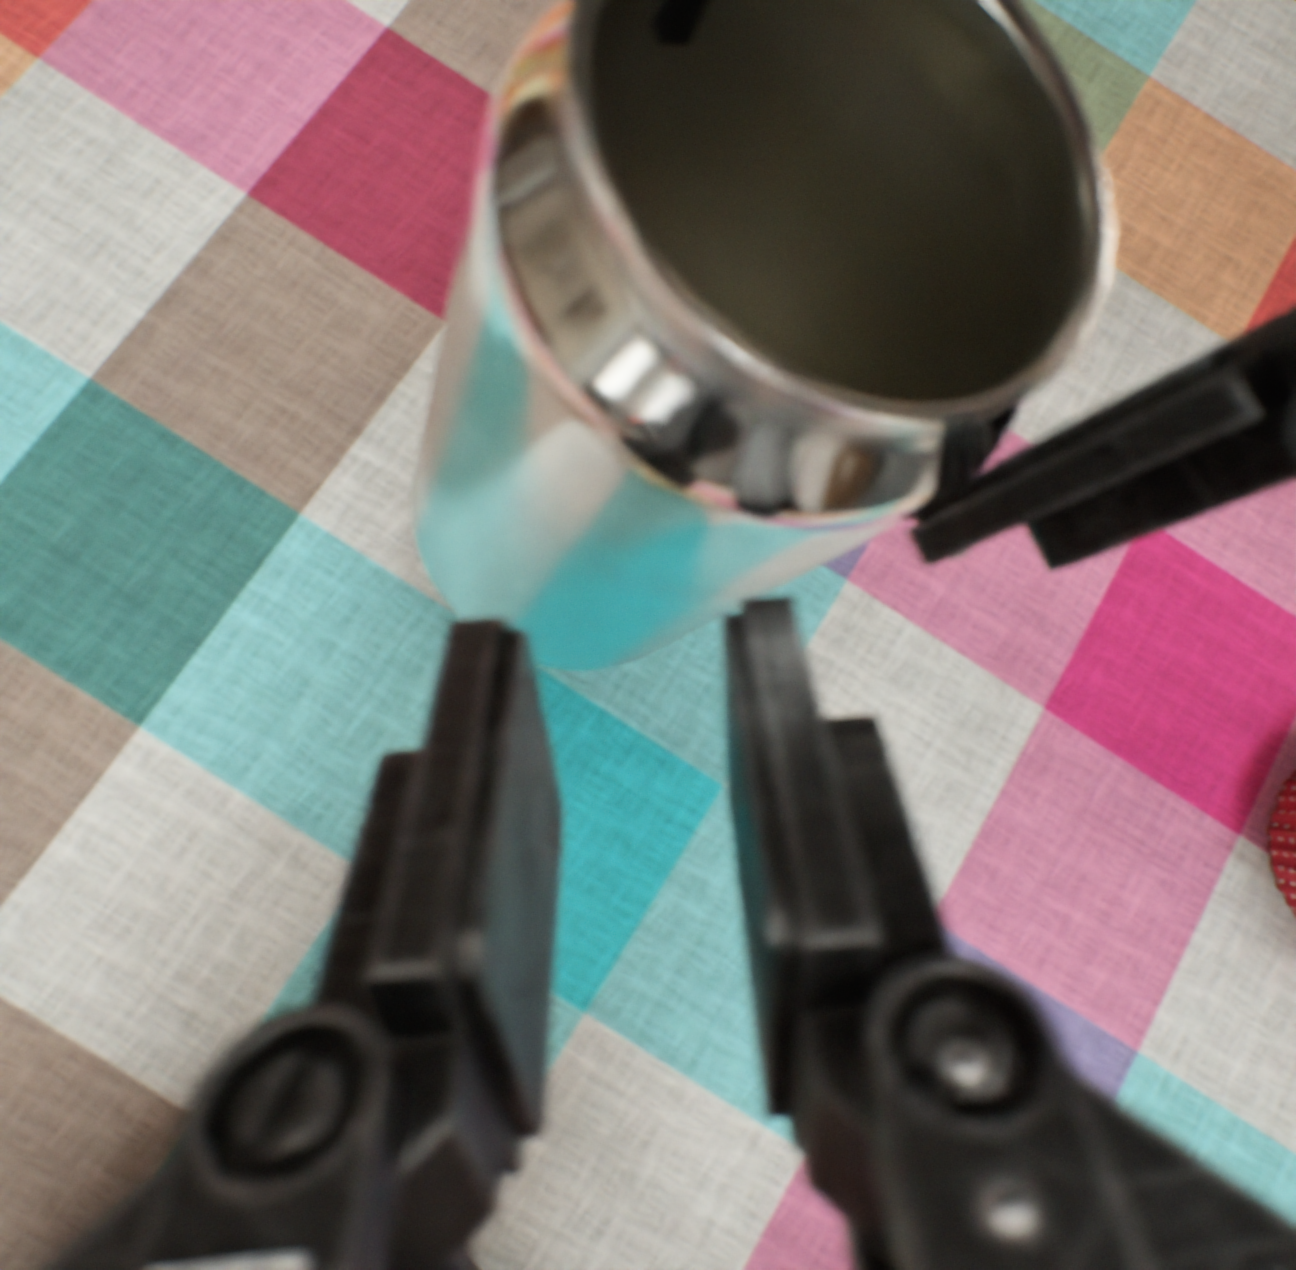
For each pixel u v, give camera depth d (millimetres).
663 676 230
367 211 240
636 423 82
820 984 61
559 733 224
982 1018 57
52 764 210
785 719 74
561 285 80
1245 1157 227
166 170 236
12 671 213
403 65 248
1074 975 229
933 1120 51
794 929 61
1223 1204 52
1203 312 264
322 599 223
